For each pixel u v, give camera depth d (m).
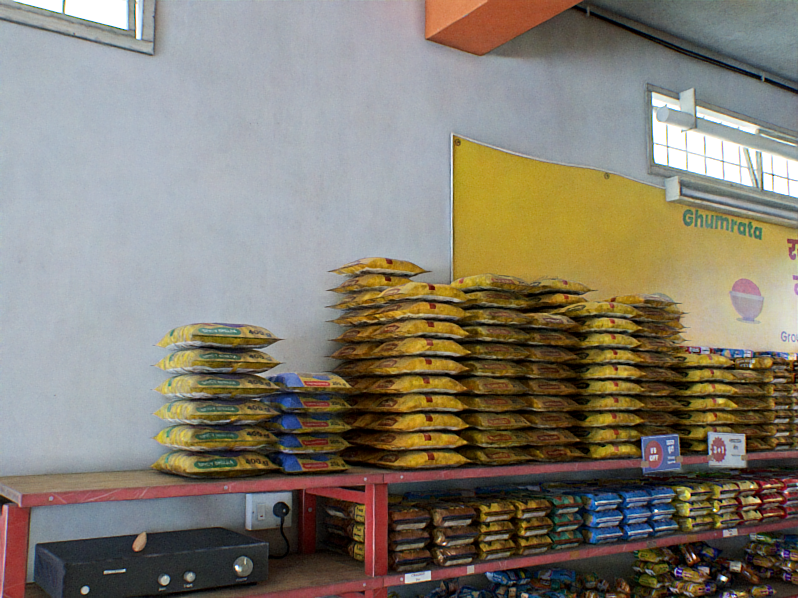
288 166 2.265
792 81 3.783
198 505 2.027
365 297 2.140
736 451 2.632
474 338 2.164
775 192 3.622
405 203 2.477
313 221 2.292
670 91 3.248
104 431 1.920
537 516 2.150
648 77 3.198
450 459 2.000
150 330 2.004
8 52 1.886
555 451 2.228
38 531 1.820
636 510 2.366
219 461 1.728
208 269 2.104
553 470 2.179
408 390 1.967
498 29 2.512
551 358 2.259
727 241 3.377
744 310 3.390
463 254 2.579
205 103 2.146
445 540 1.963
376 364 2.058
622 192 3.037
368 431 2.131
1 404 1.804
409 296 1.985
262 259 2.192
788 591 2.779
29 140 1.892
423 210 2.513
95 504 1.893
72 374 1.893
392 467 1.974
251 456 1.781
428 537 1.954
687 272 3.199
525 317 2.201
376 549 1.862
